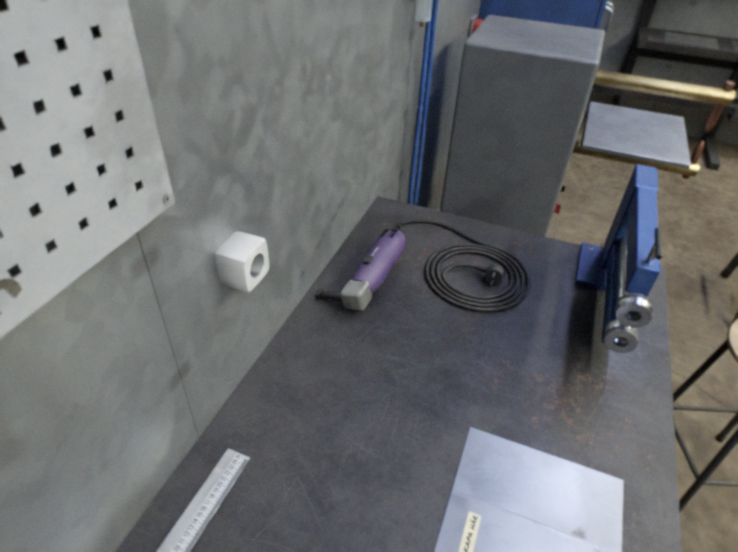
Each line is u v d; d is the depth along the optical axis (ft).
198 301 2.438
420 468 2.689
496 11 6.651
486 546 2.399
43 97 1.392
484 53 4.765
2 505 1.689
